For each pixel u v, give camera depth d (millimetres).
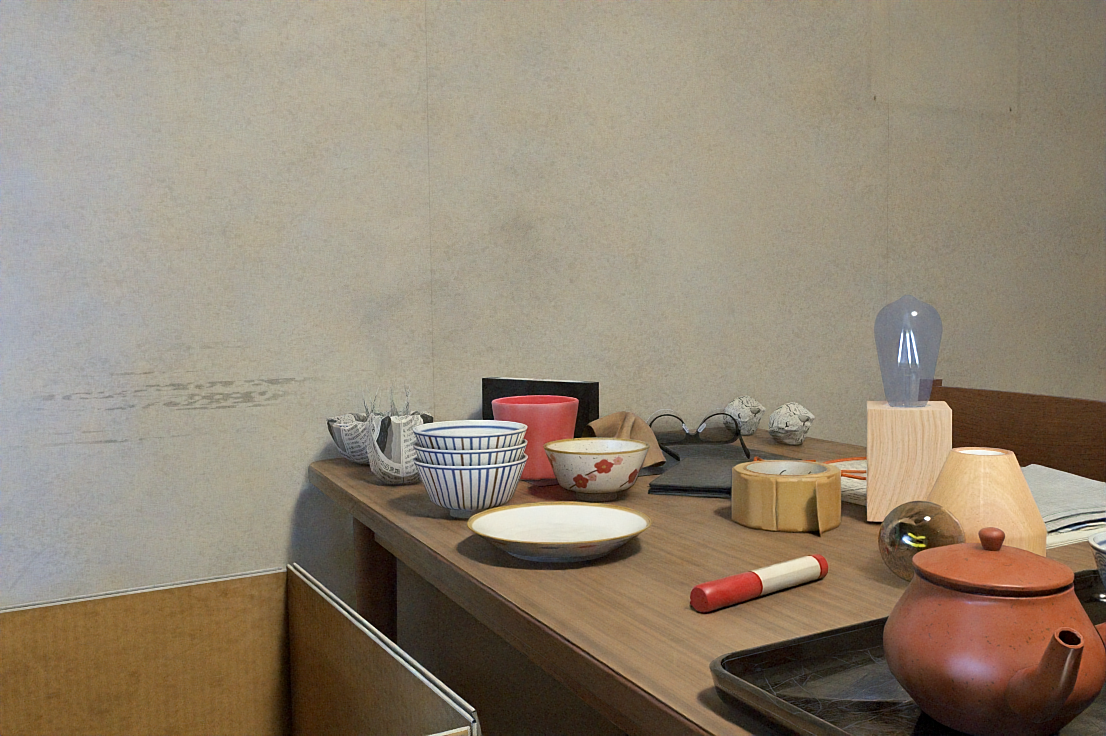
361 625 755
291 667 935
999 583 462
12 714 822
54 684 837
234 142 1350
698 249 1694
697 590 690
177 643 886
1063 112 2078
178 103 1316
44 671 833
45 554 1277
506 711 1583
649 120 1636
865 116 1840
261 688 926
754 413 1575
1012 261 2036
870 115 1845
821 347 1825
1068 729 482
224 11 1335
